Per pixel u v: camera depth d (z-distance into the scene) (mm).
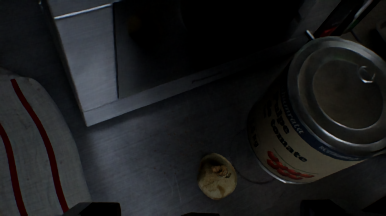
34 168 448
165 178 474
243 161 503
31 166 448
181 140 500
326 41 423
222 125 520
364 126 383
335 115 383
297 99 382
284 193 495
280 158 451
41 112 478
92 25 281
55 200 437
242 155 507
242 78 560
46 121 475
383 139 380
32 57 510
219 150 504
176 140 498
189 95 531
